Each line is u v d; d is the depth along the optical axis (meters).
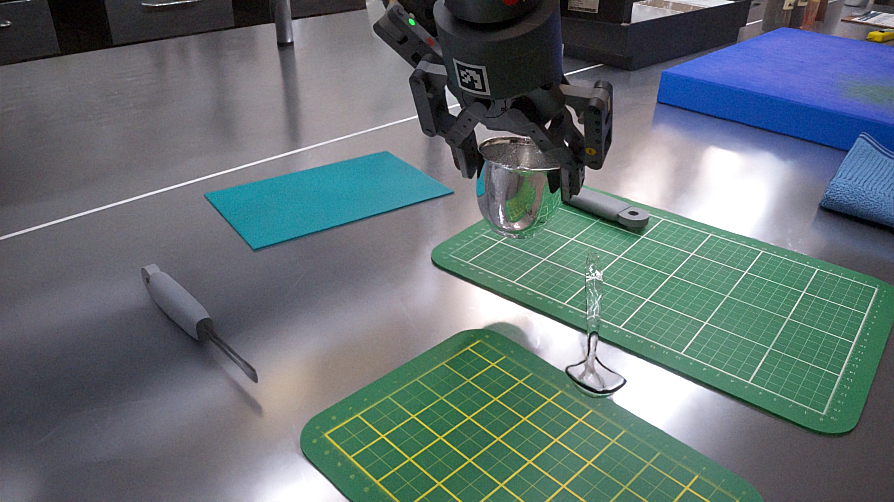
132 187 0.722
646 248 0.624
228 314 0.523
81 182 0.731
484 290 0.561
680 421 0.431
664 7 1.416
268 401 0.439
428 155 0.819
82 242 0.615
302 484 0.381
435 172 0.774
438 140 0.865
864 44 1.224
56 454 0.394
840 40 1.247
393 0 0.494
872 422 0.432
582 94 0.419
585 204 0.680
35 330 0.498
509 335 0.508
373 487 0.377
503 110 0.447
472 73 0.393
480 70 0.388
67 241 0.616
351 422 0.421
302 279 0.569
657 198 0.727
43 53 1.891
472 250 0.614
